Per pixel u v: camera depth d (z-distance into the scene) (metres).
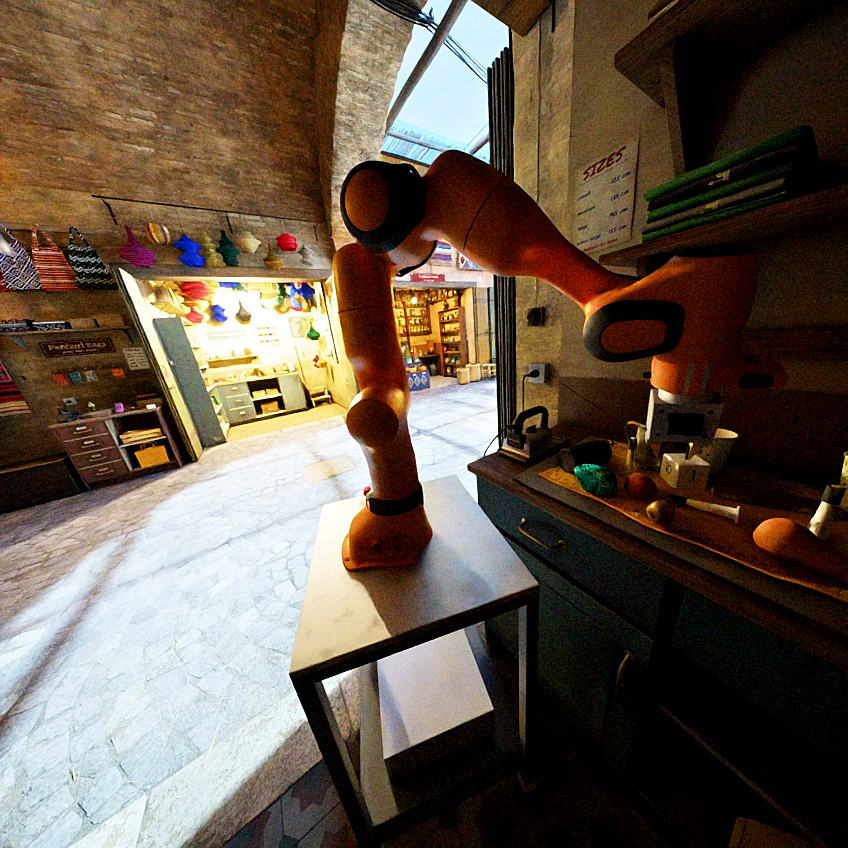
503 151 1.172
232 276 3.741
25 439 3.059
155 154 3.115
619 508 0.604
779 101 0.571
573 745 0.838
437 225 0.401
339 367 5.229
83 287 2.990
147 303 3.530
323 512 0.802
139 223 3.194
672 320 0.333
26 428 3.048
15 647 1.349
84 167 2.893
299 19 2.915
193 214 3.427
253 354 5.611
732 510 0.526
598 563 0.603
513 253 0.384
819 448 0.641
